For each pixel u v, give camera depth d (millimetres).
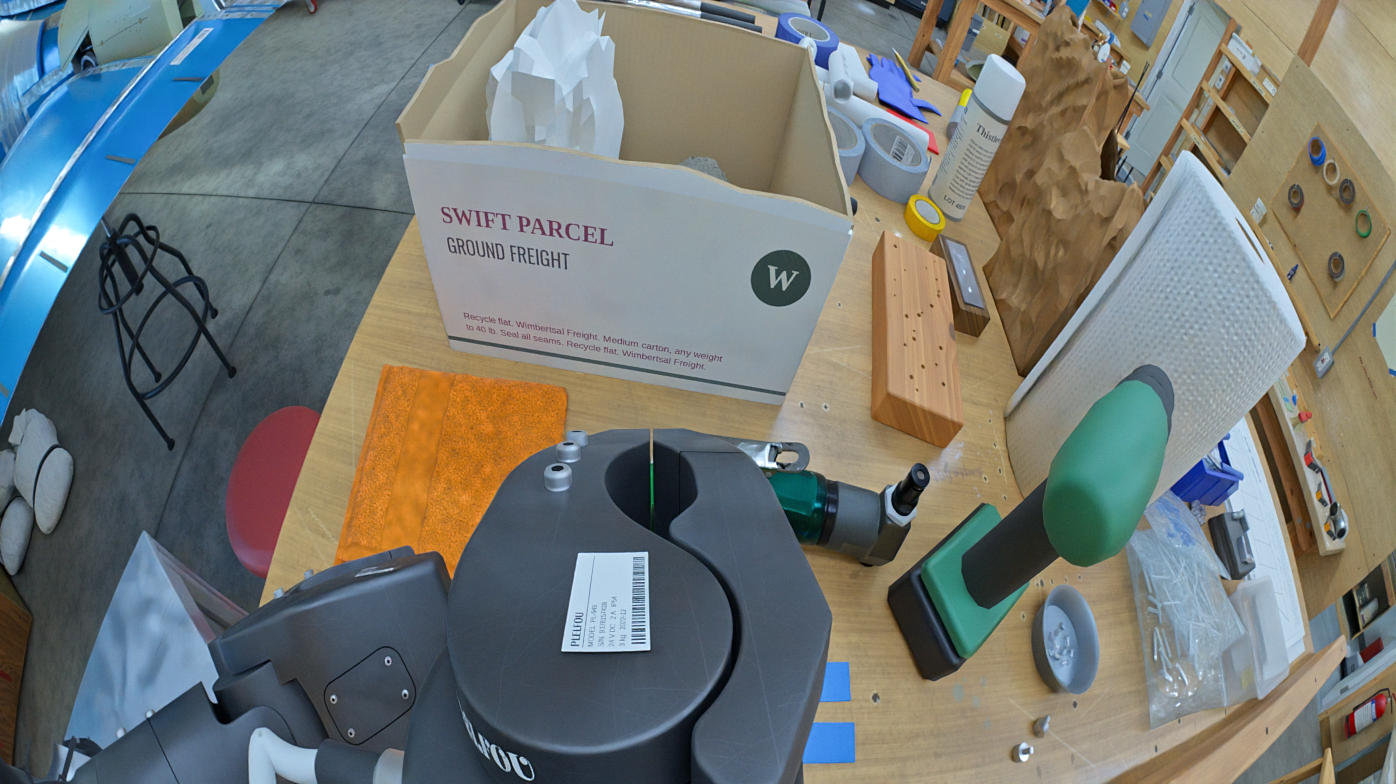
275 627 130
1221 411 252
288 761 59
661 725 50
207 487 1012
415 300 419
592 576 74
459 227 312
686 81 479
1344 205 802
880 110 709
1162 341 283
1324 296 975
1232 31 2184
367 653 148
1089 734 329
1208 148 2686
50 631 493
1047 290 496
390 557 225
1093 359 358
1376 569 1539
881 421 452
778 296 352
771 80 475
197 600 366
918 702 332
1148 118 3944
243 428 1138
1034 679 352
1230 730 287
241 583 937
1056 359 418
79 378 923
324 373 1305
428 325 409
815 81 410
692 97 491
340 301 1444
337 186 1704
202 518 965
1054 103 557
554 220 310
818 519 340
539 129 345
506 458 353
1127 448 189
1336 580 789
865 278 553
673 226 313
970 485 441
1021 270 550
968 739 321
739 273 339
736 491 101
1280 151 1195
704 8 828
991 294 601
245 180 1630
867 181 651
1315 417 1031
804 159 429
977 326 536
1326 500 846
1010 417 482
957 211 653
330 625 141
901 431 456
